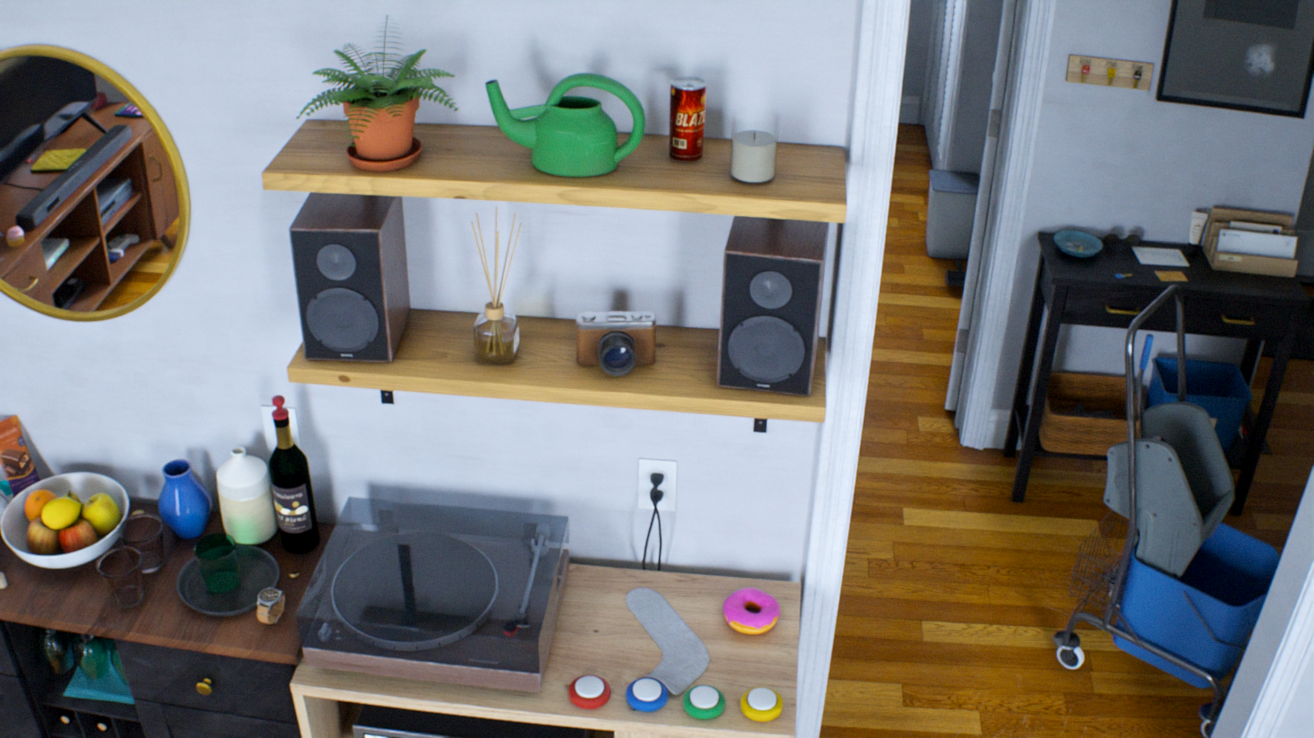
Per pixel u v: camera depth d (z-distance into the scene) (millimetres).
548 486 2555
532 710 2277
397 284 2232
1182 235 3865
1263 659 2687
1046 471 4218
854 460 2439
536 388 2172
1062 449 3977
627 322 2185
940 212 5301
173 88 2185
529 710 2276
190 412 2551
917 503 4072
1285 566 2625
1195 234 3781
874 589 3741
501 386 2177
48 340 2496
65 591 2426
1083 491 4132
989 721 3317
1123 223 3867
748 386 2164
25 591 2418
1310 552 2498
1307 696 2675
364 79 1898
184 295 2407
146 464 2636
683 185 1989
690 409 2164
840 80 2074
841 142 2129
